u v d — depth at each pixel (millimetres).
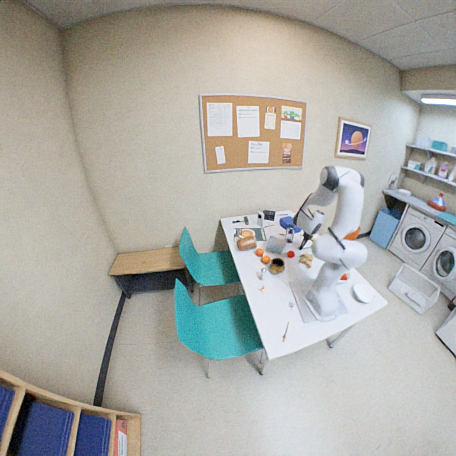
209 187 1526
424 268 1505
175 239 1725
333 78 1167
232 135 1318
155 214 1538
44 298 623
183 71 982
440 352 723
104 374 884
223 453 540
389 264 1853
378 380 770
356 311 708
